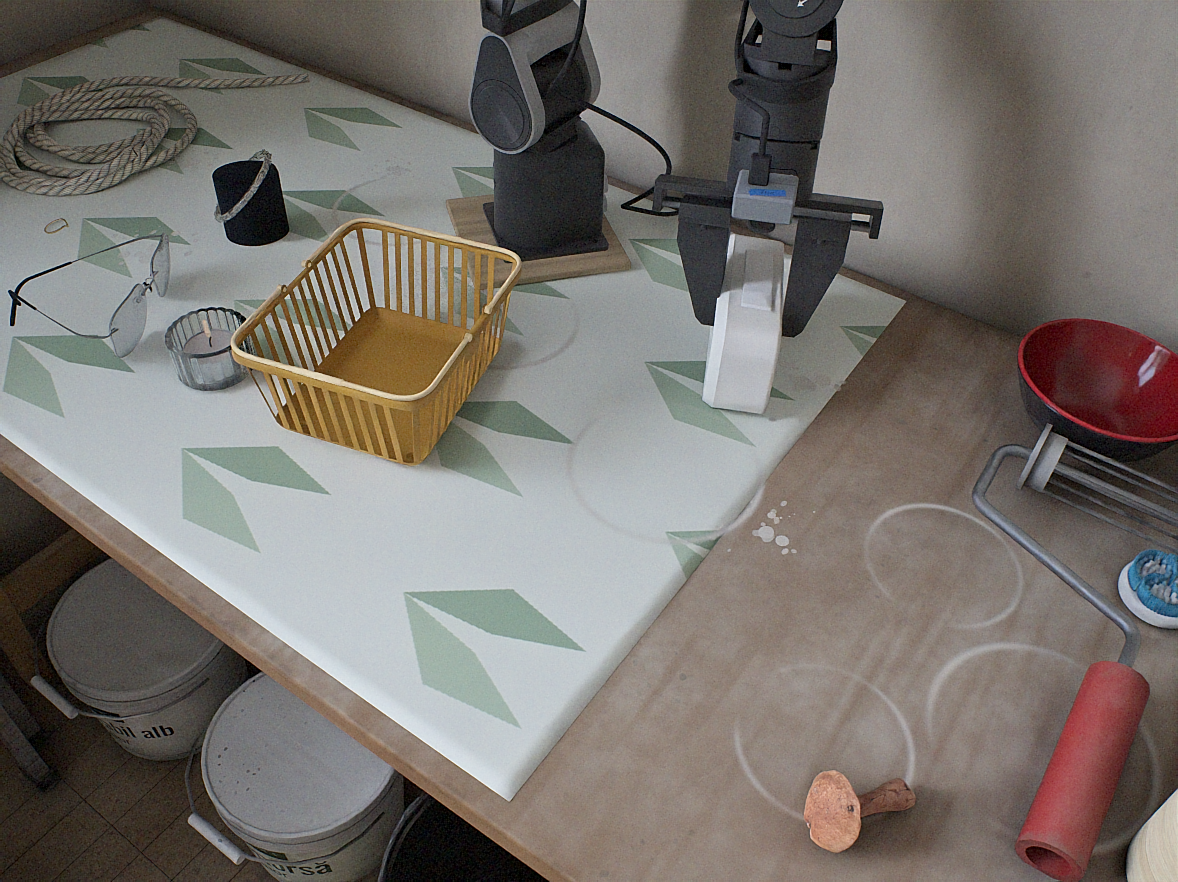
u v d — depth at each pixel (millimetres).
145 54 1103
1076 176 703
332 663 552
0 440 665
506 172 788
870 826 496
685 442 688
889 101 753
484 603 585
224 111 1010
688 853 483
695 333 774
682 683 552
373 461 664
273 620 571
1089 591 564
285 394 633
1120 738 495
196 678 1243
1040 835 466
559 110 753
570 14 746
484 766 512
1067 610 596
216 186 805
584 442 684
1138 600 590
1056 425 651
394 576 597
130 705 1215
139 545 606
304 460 662
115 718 1193
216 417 688
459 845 1153
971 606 596
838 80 767
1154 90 641
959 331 790
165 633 1264
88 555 1403
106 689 1203
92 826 1279
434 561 606
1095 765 484
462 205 878
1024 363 691
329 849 1133
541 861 479
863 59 746
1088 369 720
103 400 696
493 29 692
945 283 814
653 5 823
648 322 782
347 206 887
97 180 888
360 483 649
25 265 809
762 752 523
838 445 692
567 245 832
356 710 532
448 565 604
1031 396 661
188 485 642
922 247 808
